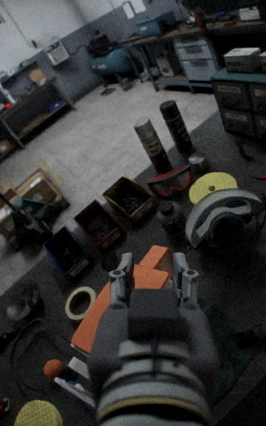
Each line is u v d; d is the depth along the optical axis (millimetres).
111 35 4814
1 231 2464
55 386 564
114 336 154
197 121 2802
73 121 4825
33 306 770
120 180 936
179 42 2761
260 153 817
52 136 4772
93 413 465
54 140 4534
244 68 755
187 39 2628
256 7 1820
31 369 624
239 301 536
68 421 489
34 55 4896
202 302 571
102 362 134
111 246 823
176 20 3095
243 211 570
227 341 487
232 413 822
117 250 800
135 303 156
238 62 754
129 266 257
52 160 3878
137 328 143
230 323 510
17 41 4561
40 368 616
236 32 2087
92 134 3869
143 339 143
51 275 850
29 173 3970
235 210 588
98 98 5219
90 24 5037
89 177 2965
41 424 481
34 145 4938
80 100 5820
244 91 753
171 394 109
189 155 975
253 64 730
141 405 110
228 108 883
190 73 3054
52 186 2914
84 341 434
